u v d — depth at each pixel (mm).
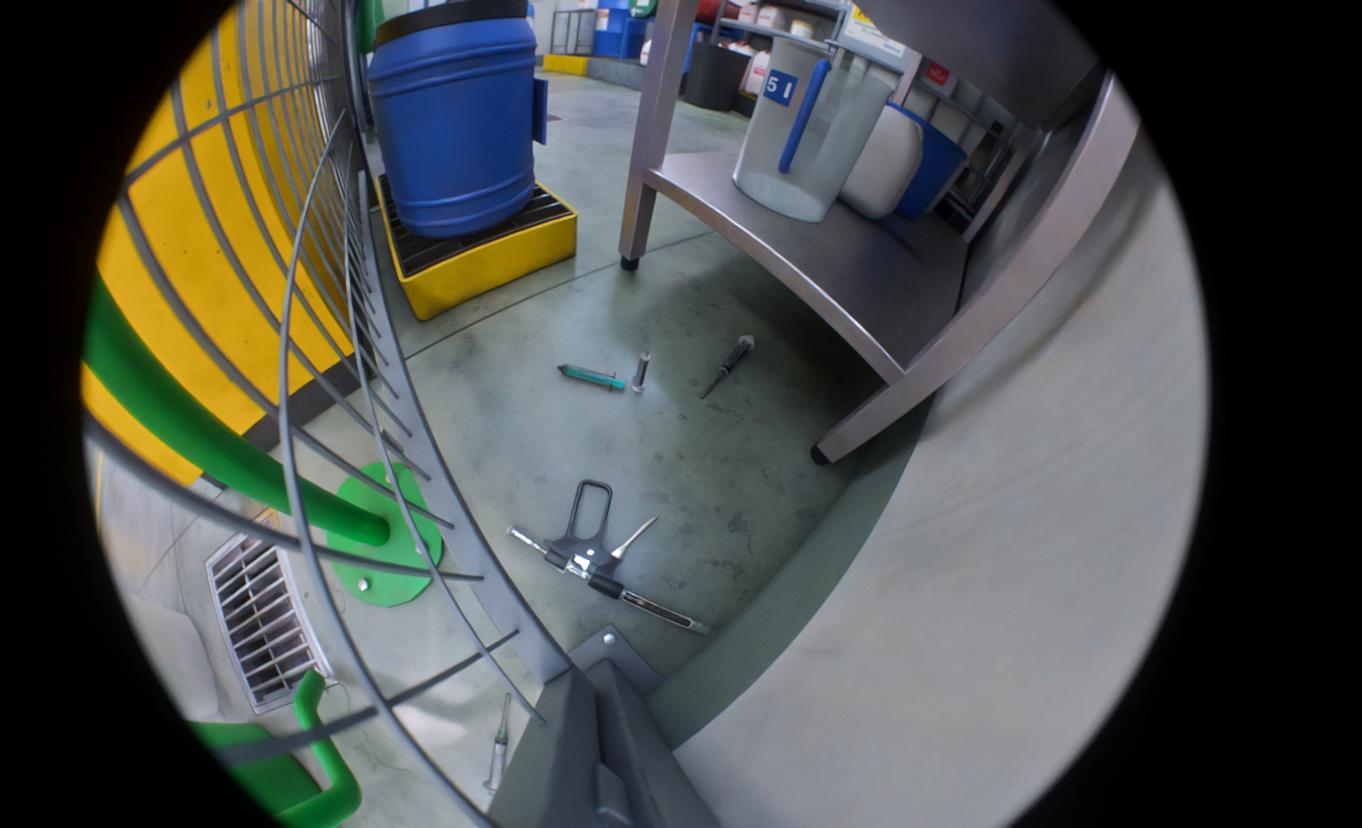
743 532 424
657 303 624
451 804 146
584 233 715
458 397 461
